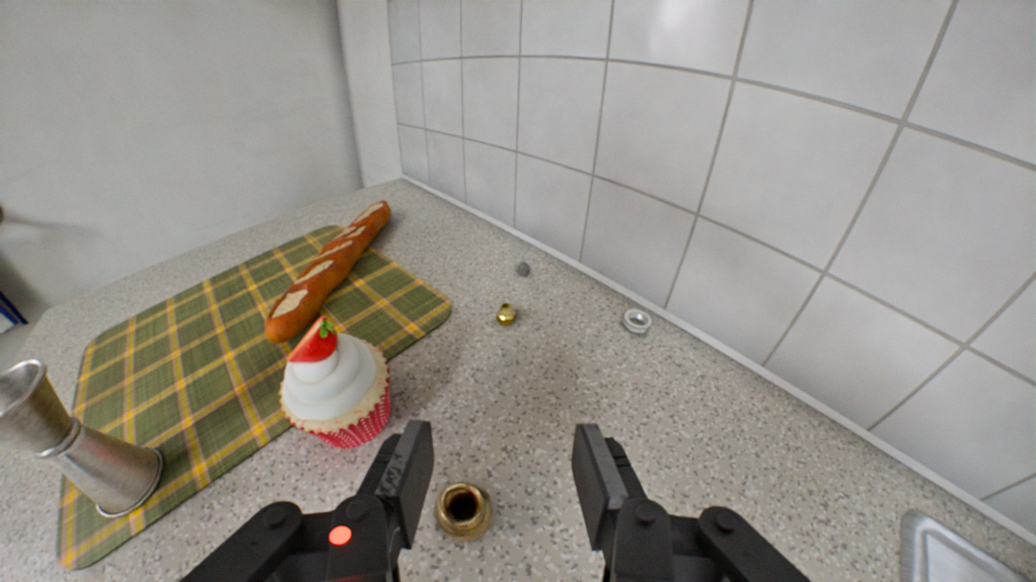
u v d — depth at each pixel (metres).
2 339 0.307
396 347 0.242
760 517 0.142
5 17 0.187
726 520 0.057
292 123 0.594
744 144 0.179
